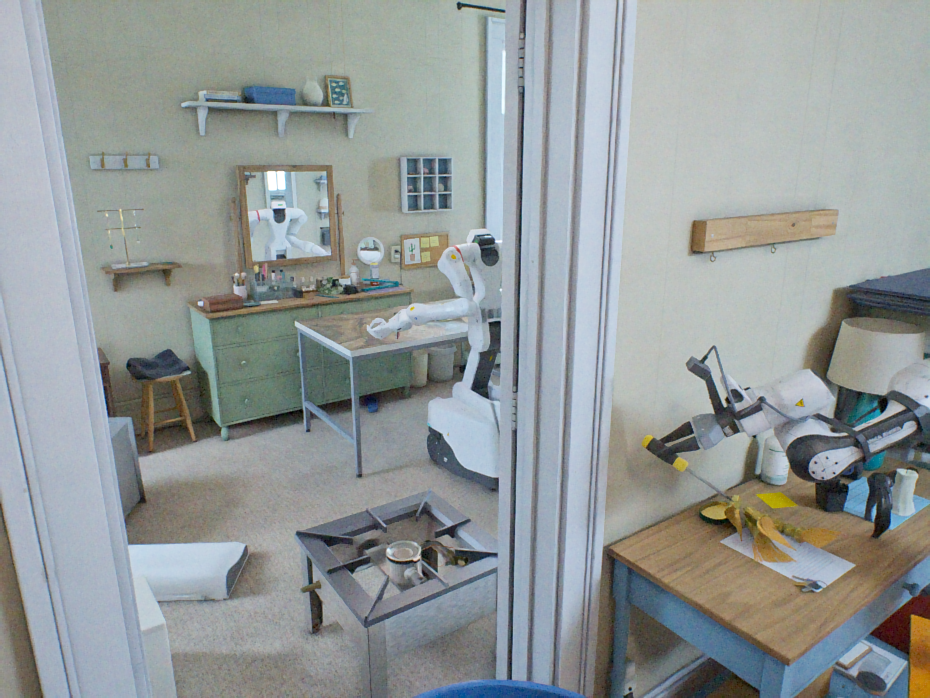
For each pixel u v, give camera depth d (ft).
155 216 13.162
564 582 4.968
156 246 13.295
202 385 14.037
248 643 7.845
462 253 11.033
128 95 12.434
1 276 2.526
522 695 3.882
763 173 5.390
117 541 3.059
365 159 15.486
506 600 5.559
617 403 4.958
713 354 5.553
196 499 11.178
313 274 15.373
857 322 6.538
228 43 13.232
